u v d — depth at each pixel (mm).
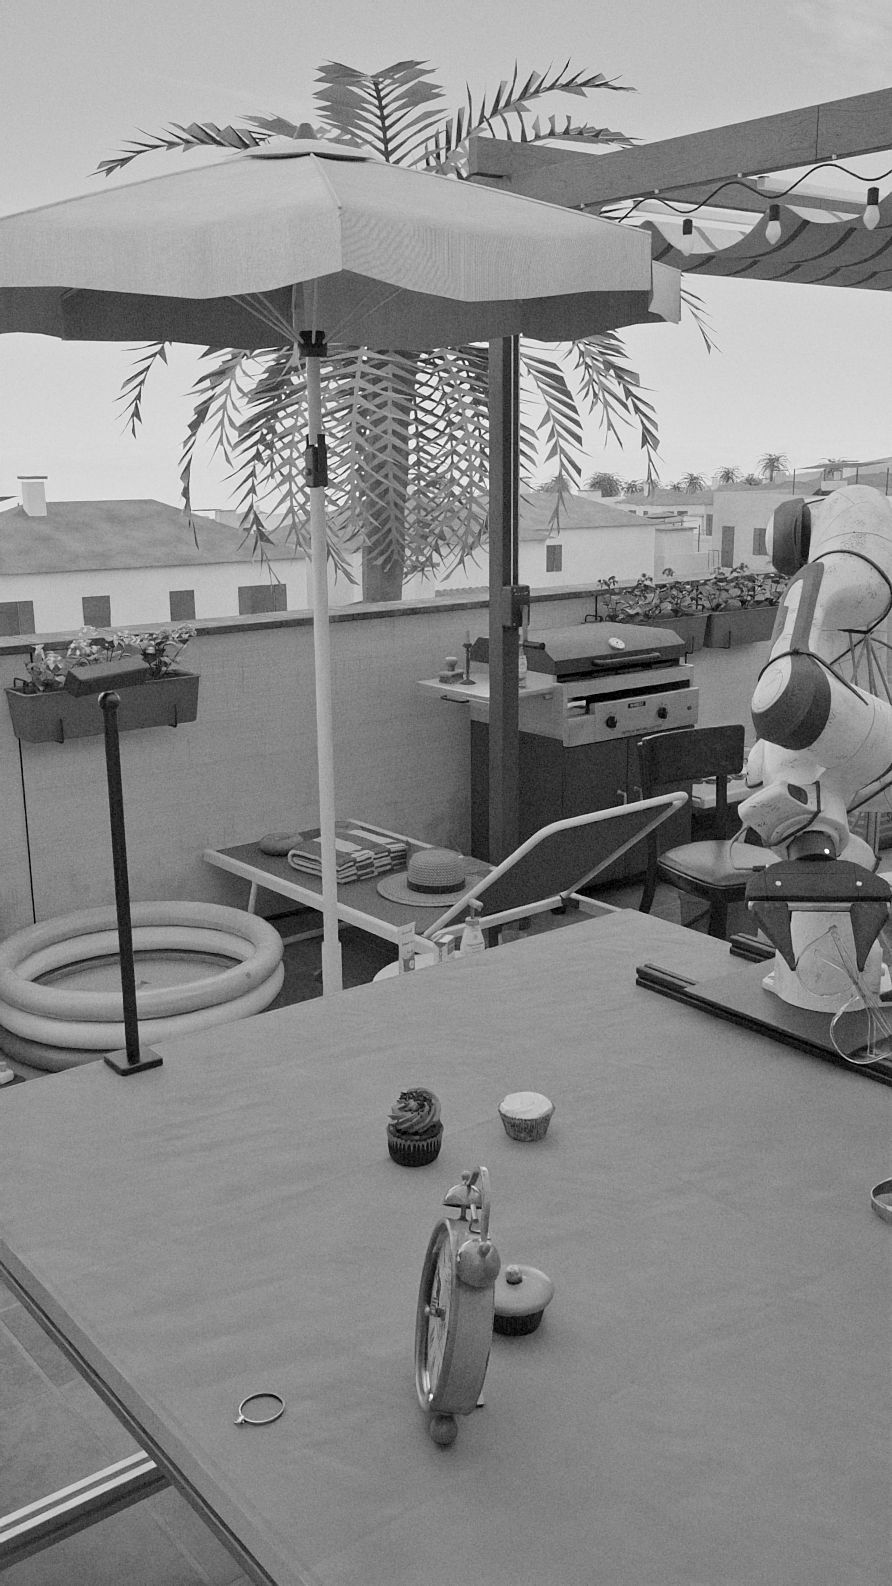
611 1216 1551
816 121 3327
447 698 4854
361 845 4621
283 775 5034
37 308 3788
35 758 4447
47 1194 1607
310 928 5022
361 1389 1273
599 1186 1613
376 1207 1573
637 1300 1400
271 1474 1170
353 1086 1867
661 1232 1519
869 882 1538
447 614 5358
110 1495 2035
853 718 1550
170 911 4540
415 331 4195
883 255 4038
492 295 2747
